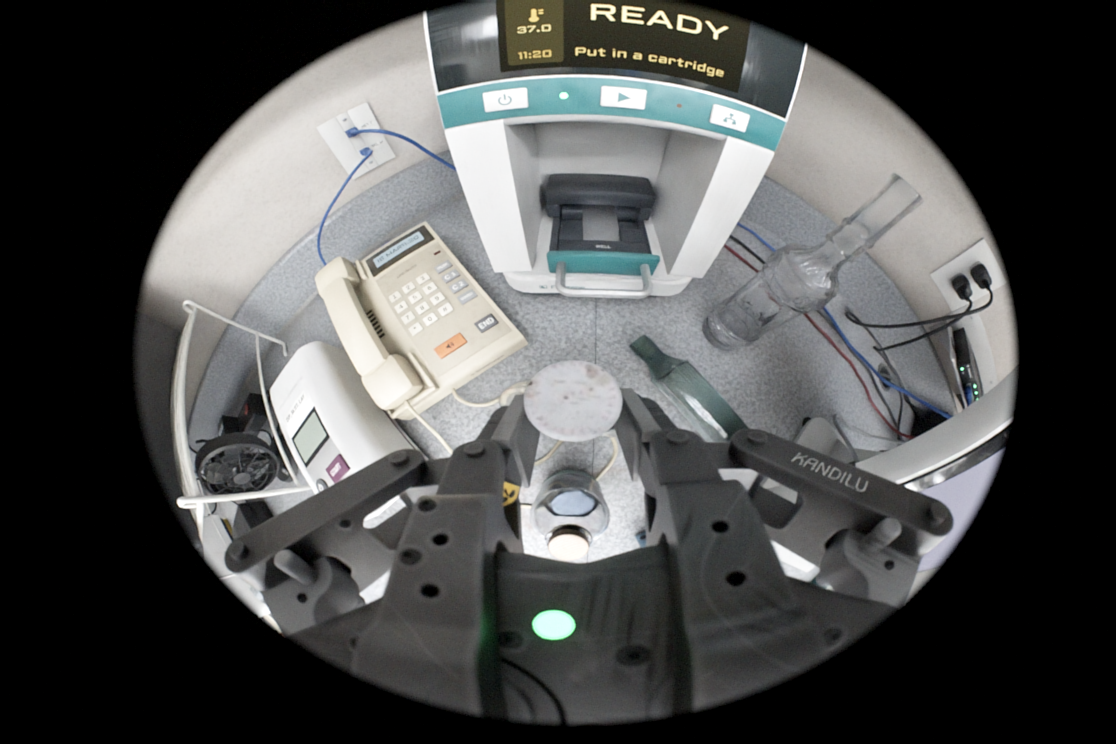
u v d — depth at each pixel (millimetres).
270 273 176
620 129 140
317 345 176
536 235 220
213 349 136
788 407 217
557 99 64
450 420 216
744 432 51
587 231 208
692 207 144
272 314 217
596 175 196
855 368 226
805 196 208
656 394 225
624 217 218
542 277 218
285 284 209
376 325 198
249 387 217
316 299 268
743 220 315
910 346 181
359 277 202
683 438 50
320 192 162
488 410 220
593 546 177
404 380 173
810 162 154
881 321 220
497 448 54
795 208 229
